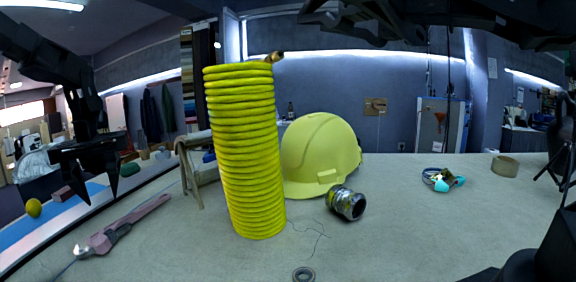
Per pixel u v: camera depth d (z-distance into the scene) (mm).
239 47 2181
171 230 320
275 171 296
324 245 292
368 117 2158
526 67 1460
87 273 171
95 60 2525
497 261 175
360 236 304
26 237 145
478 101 1618
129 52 2355
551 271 50
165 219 352
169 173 601
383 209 374
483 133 1566
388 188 457
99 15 1387
